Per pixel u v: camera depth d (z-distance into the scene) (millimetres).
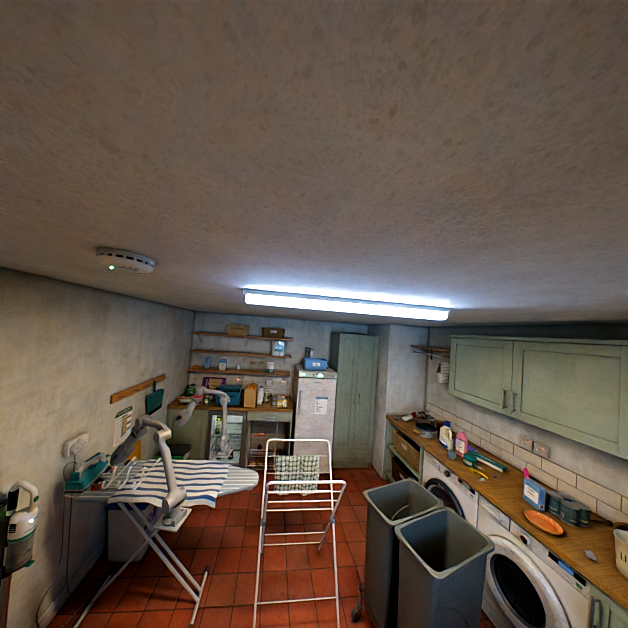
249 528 1961
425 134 190
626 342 1066
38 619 1168
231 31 131
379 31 127
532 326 1740
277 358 3359
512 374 1607
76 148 234
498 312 1199
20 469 1056
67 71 158
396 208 305
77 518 1409
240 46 139
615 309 872
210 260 622
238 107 179
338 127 191
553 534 1131
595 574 933
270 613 1365
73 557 1390
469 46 129
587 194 244
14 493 972
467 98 158
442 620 962
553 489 1514
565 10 110
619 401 1085
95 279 1087
